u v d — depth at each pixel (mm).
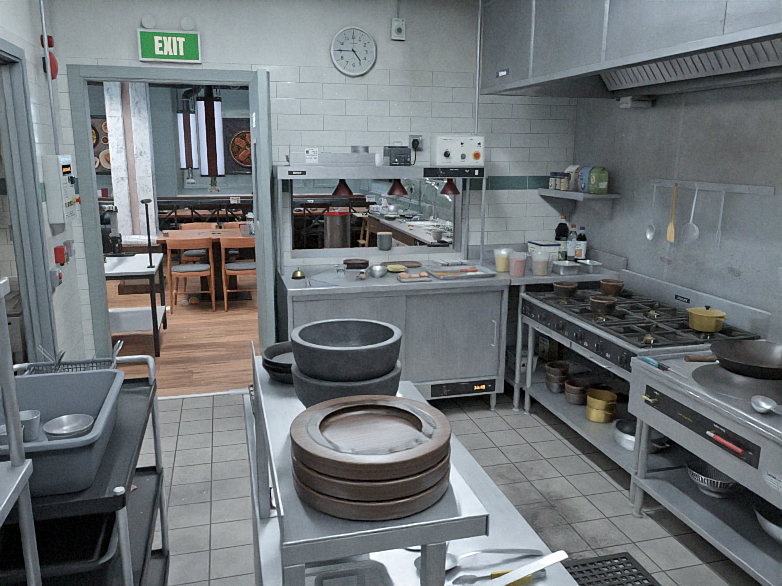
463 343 4028
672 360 2863
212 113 6816
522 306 3966
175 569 2596
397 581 1205
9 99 3062
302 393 990
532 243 4580
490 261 4567
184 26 3815
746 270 3193
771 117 3003
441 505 786
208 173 6938
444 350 4005
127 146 7182
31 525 1383
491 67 3594
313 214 9699
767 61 2767
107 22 3752
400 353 3900
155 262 5450
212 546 2747
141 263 5399
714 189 3362
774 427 2121
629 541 2801
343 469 736
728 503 2739
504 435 3835
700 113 3443
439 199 7627
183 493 3168
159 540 2787
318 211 9841
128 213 7307
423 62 4272
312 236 10746
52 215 3401
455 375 4063
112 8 3743
